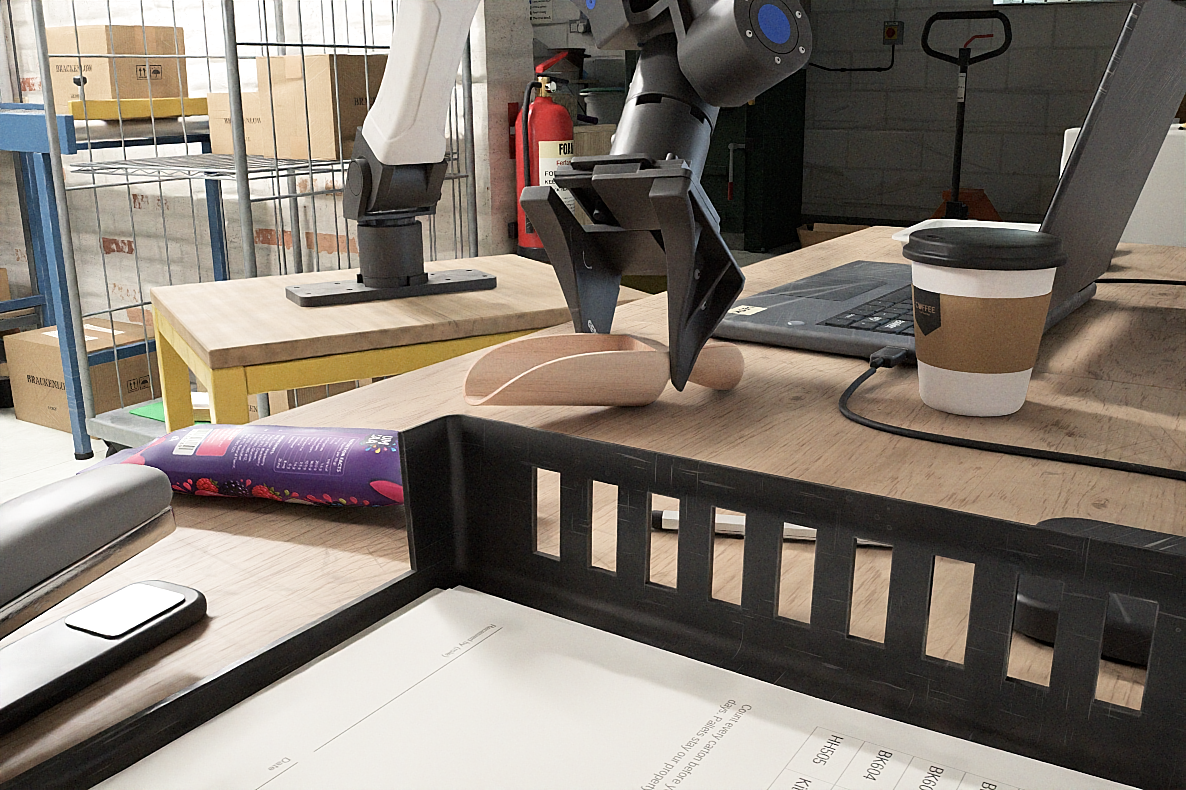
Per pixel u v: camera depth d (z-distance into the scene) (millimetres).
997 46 5850
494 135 2694
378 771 288
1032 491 500
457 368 732
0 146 2701
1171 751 285
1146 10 604
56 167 2447
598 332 661
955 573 417
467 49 2590
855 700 324
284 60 2413
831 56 6370
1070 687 297
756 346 785
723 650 354
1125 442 567
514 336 966
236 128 2074
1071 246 737
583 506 379
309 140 2235
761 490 339
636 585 373
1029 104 5830
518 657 346
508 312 965
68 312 2724
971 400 609
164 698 313
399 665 342
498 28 2642
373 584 413
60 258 2685
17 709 317
